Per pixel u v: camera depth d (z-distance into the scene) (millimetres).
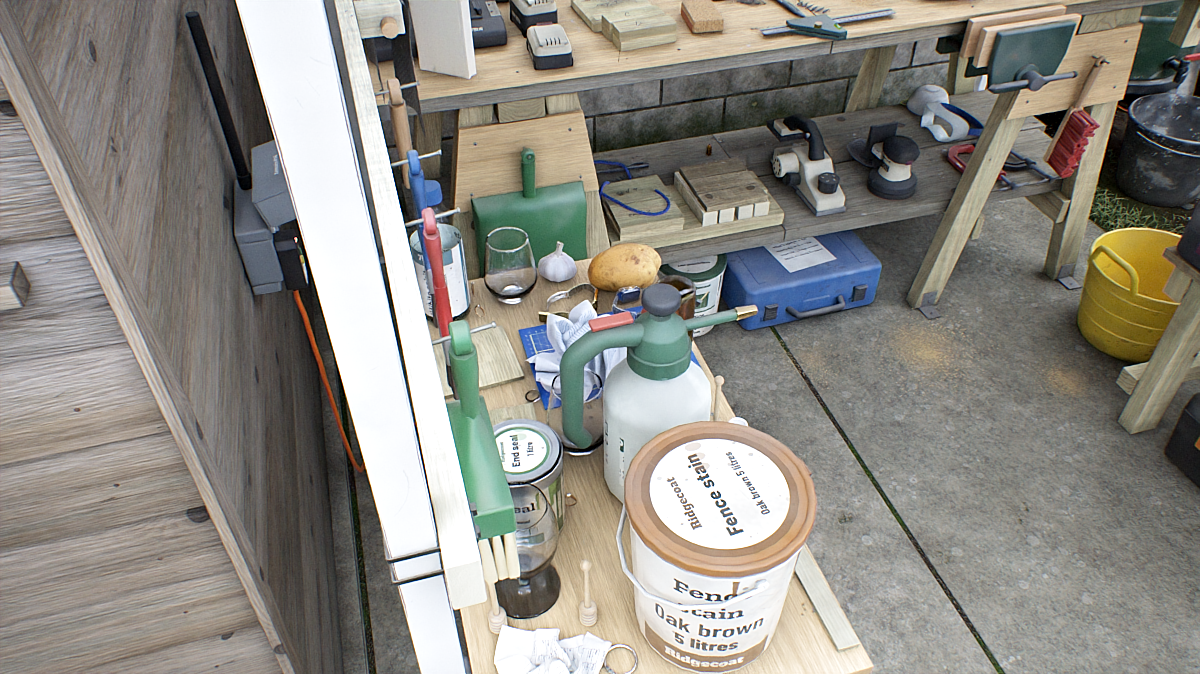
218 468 1074
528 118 1831
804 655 1013
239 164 1550
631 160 2569
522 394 1320
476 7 1852
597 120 2963
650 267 1454
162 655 1159
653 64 1809
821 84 3116
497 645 1017
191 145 1294
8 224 750
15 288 757
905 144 2339
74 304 812
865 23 1921
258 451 1328
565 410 1057
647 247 1469
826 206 2345
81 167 749
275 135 376
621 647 1022
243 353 1365
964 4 1983
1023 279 2656
